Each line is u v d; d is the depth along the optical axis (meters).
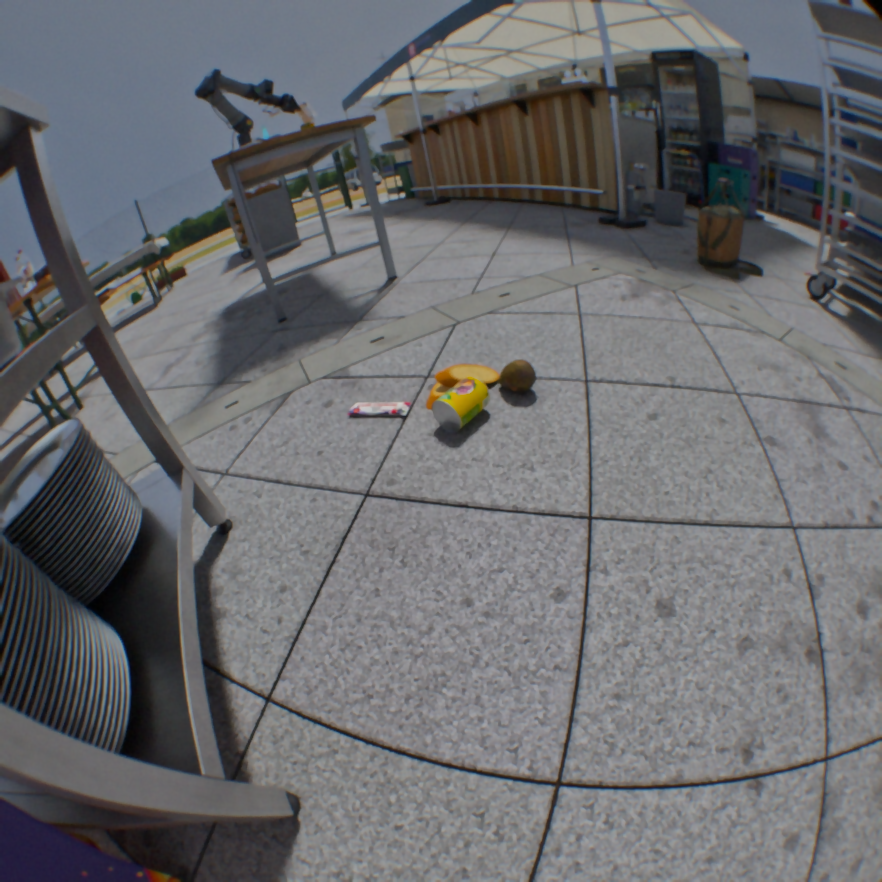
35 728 0.092
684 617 0.413
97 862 0.111
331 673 0.458
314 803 0.318
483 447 0.740
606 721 0.346
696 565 0.462
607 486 0.610
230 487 0.791
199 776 0.209
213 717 0.411
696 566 0.461
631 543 0.521
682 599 0.432
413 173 5.161
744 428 0.631
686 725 0.307
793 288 1.163
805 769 0.183
